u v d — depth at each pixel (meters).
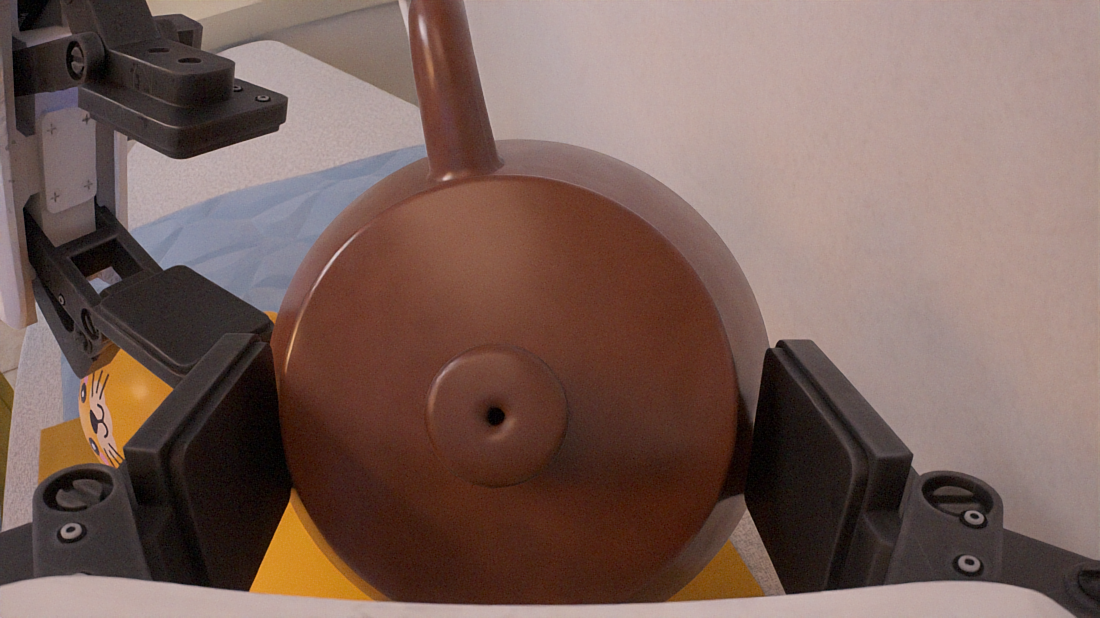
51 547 0.060
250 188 0.510
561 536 0.103
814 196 0.292
